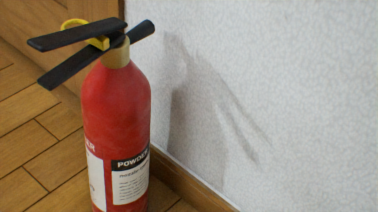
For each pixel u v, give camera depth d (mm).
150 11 642
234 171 689
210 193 744
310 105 533
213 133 679
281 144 595
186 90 673
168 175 805
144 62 709
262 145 620
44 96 957
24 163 841
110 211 727
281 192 641
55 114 925
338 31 464
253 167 655
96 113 591
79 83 918
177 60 654
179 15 607
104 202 715
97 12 759
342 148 532
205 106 662
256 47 545
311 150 566
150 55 691
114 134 610
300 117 552
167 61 670
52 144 874
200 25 590
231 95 614
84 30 508
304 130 558
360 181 537
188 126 713
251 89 584
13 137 879
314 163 573
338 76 489
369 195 539
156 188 822
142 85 598
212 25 576
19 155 852
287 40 511
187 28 609
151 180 833
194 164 752
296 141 575
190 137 723
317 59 496
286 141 587
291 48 512
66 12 824
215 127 669
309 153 570
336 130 525
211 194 744
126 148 632
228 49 577
